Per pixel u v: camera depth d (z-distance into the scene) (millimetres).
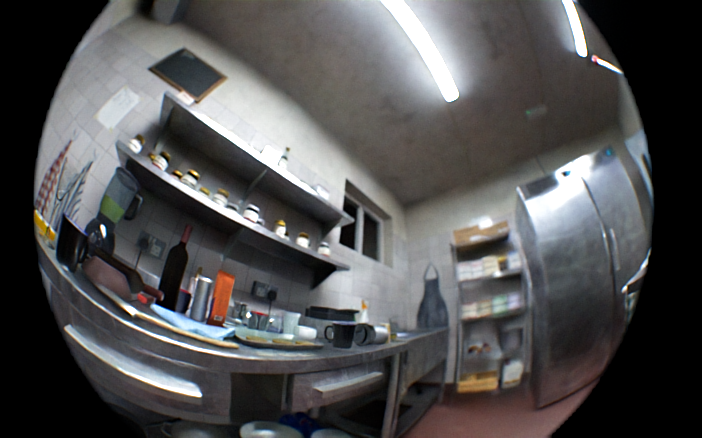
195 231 783
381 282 1915
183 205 689
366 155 2288
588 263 514
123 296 191
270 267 1064
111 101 386
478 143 1859
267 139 1332
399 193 2853
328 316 800
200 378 185
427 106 1625
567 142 1321
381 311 1760
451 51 1105
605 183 478
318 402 332
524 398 457
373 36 1138
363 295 1629
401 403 976
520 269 1338
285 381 329
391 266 2242
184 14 679
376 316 1674
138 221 546
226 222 775
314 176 1623
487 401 751
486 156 1989
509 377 757
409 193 2827
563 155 1380
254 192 1134
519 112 1354
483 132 1717
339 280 1467
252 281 946
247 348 343
